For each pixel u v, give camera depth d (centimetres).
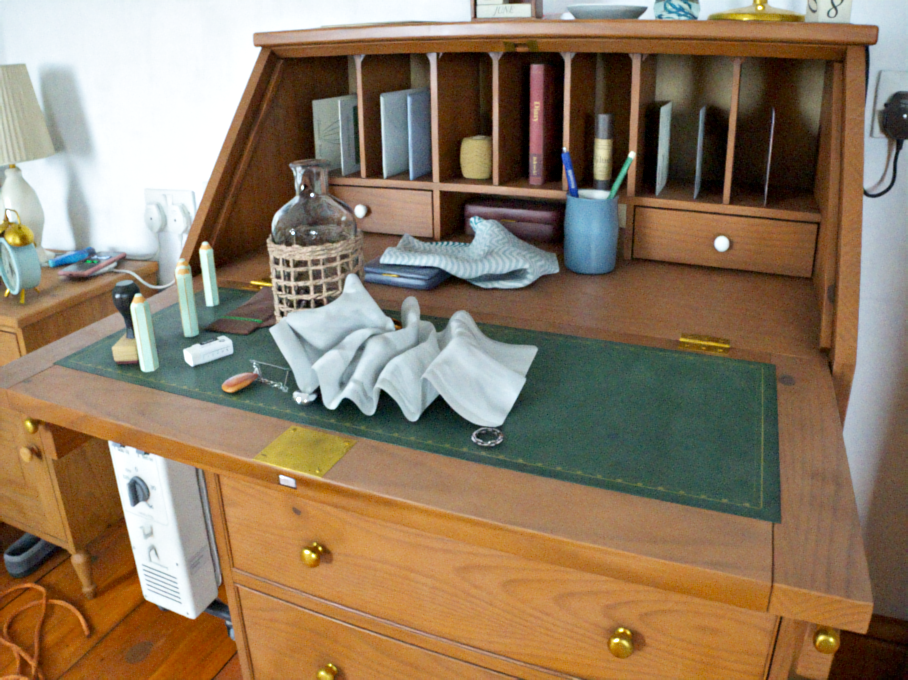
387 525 88.7
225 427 54.3
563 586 80.9
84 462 139.7
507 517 43.5
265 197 102.6
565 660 84.4
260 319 74.1
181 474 121.7
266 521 97.7
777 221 84.1
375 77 104.3
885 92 90.6
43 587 148.2
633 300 78.7
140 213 153.7
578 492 45.7
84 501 140.6
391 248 89.4
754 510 43.0
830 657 43.1
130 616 142.7
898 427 104.5
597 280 85.3
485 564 84.4
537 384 60.0
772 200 88.5
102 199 157.3
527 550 42.8
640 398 57.2
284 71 102.7
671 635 77.2
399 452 50.7
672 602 75.8
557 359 64.5
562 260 93.2
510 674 88.5
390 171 105.3
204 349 64.9
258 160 100.0
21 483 140.7
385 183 103.9
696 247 89.1
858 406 106.1
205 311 78.0
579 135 97.0
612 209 85.1
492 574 84.5
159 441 53.7
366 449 51.1
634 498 44.9
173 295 83.6
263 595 103.0
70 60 148.3
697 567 38.6
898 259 97.3
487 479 47.4
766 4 83.9
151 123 144.4
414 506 45.3
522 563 82.2
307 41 96.0
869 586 36.3
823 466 47.2
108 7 139.5
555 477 47.3
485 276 86.5
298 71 105.9
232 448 51.4
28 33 151.0
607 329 71.0
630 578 40.6
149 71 140.4
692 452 49.5
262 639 107.4
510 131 99.9
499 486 46.6
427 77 113.9
